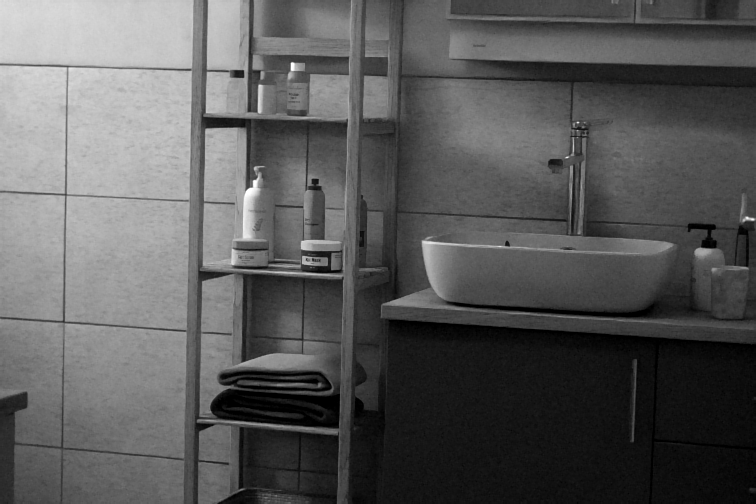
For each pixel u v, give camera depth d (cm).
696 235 408.6
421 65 425.0
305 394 410.4
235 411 416.2
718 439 363.9
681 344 364.6
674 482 367.1
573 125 406.9
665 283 379.9
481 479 378.8
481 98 420.5
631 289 368.5
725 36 391.2
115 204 449.4
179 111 442.6
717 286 371.7
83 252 452.9
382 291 427.4
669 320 367.6
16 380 461.2
